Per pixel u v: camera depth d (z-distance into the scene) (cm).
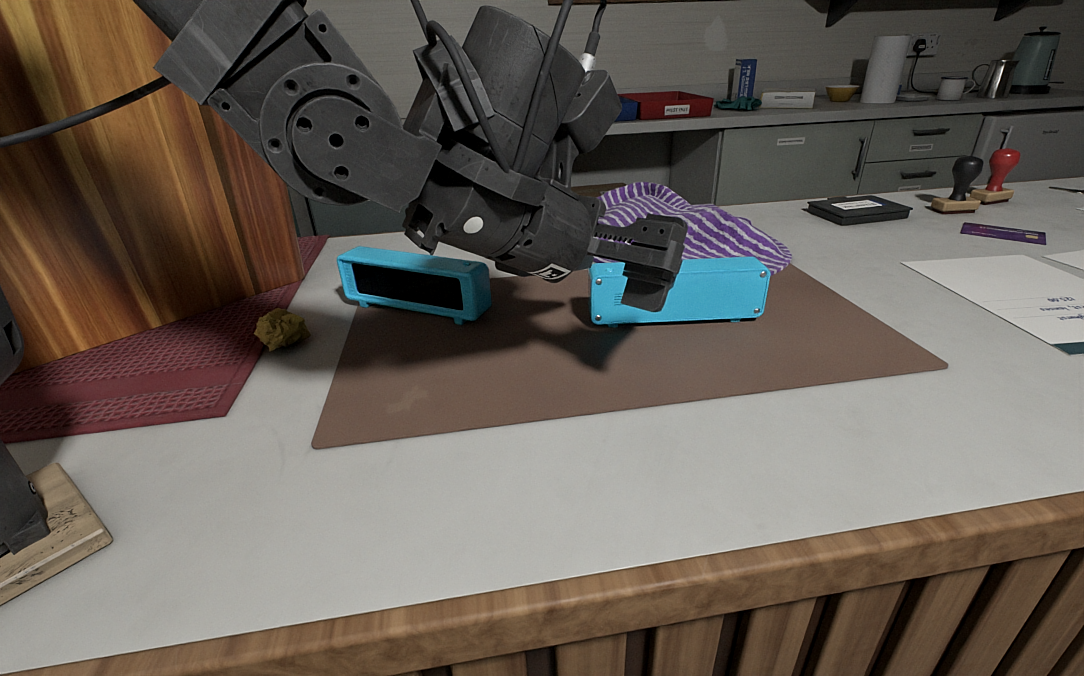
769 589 28.2
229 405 40.7
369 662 25.6
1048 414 37.1
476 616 25.6
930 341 46.2
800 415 37.9
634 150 239.0
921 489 31.5
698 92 233.0
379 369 44.6
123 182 46.9
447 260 51.0
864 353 44.3
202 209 52.2
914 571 29.7
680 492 31.9
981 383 40.6
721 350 45.5
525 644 27.0
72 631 25.4
